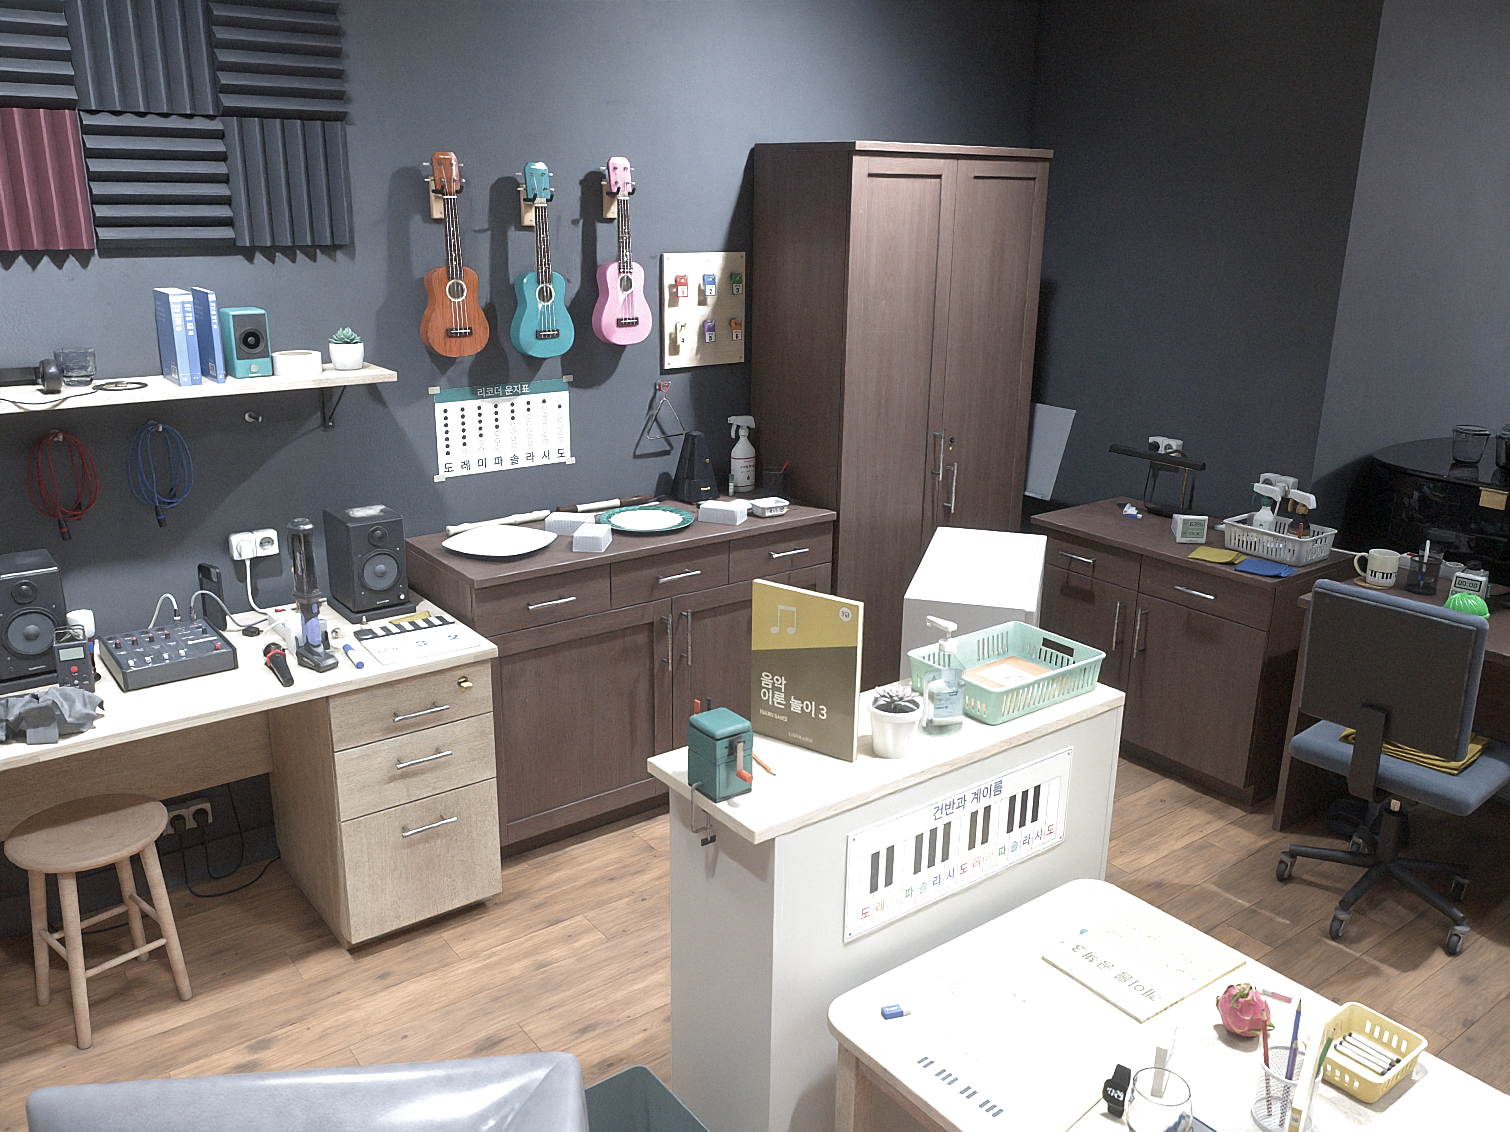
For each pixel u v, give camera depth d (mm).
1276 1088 1704
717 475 4090
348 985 2903
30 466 2837
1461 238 4179
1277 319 3954
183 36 2805
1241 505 4166
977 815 2168
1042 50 4498
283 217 3025
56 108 2707
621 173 3531
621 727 3523
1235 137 3964
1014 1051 1884
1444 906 3117
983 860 2212
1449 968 3037
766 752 2094
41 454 2864
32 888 2722
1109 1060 1868
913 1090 1801
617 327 3616
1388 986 2964
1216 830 3676
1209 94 4010
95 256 2834
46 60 2675
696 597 3566
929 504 4052
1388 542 3917
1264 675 3661
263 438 3163
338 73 3032
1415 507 3820
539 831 3425
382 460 3371
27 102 2661
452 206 3236
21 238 2723
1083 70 4374
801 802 1926
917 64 4188
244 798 3363
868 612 4011
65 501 2918
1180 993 2015
